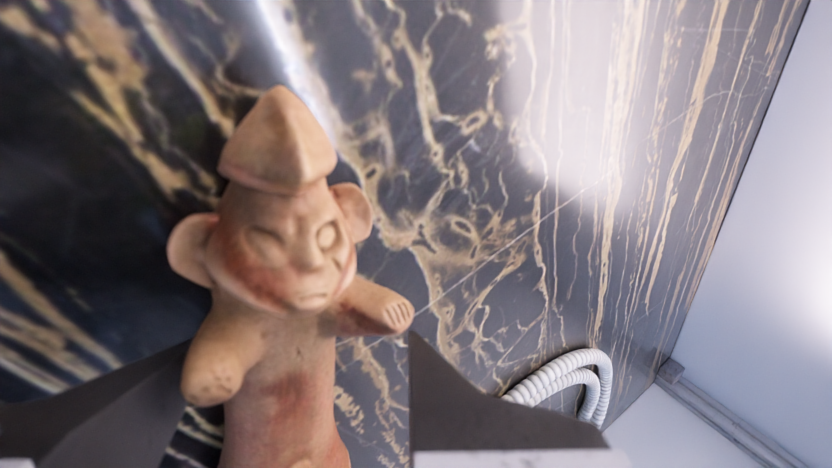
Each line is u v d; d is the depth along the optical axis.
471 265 0.222
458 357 0.265
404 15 0.132
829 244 0.376
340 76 0.130
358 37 0.127
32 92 0.092
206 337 0.105
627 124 0.241
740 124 0.341
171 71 0.105
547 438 0.074
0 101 0.090
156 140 0.110
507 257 0.239
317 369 0.140
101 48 0.095
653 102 0.245
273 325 0.119
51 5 0.087
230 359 0.100
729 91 0.298
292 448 0.154
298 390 0.138
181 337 0.144
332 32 0.122
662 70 0.234
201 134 0.116
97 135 0.103
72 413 0.081
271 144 0.087
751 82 0.312
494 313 0.263
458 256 0.212
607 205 0.278
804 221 0.383
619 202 0.286
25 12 0.086
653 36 0.213
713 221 0.434
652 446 0.631
